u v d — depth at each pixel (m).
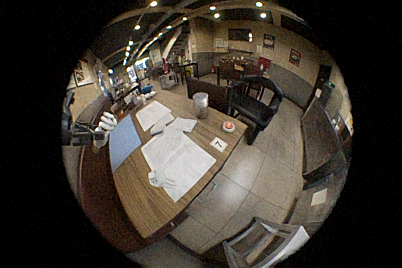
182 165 0.292
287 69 1.509
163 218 0.165
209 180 0.260
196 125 0.413
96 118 0.490
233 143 0.343
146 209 0.174
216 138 0.362
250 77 0.931
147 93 0.631
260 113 0.915
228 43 2.186
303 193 0.384
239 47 2.098
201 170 0.280
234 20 1.152
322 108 0.478
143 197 0.202
